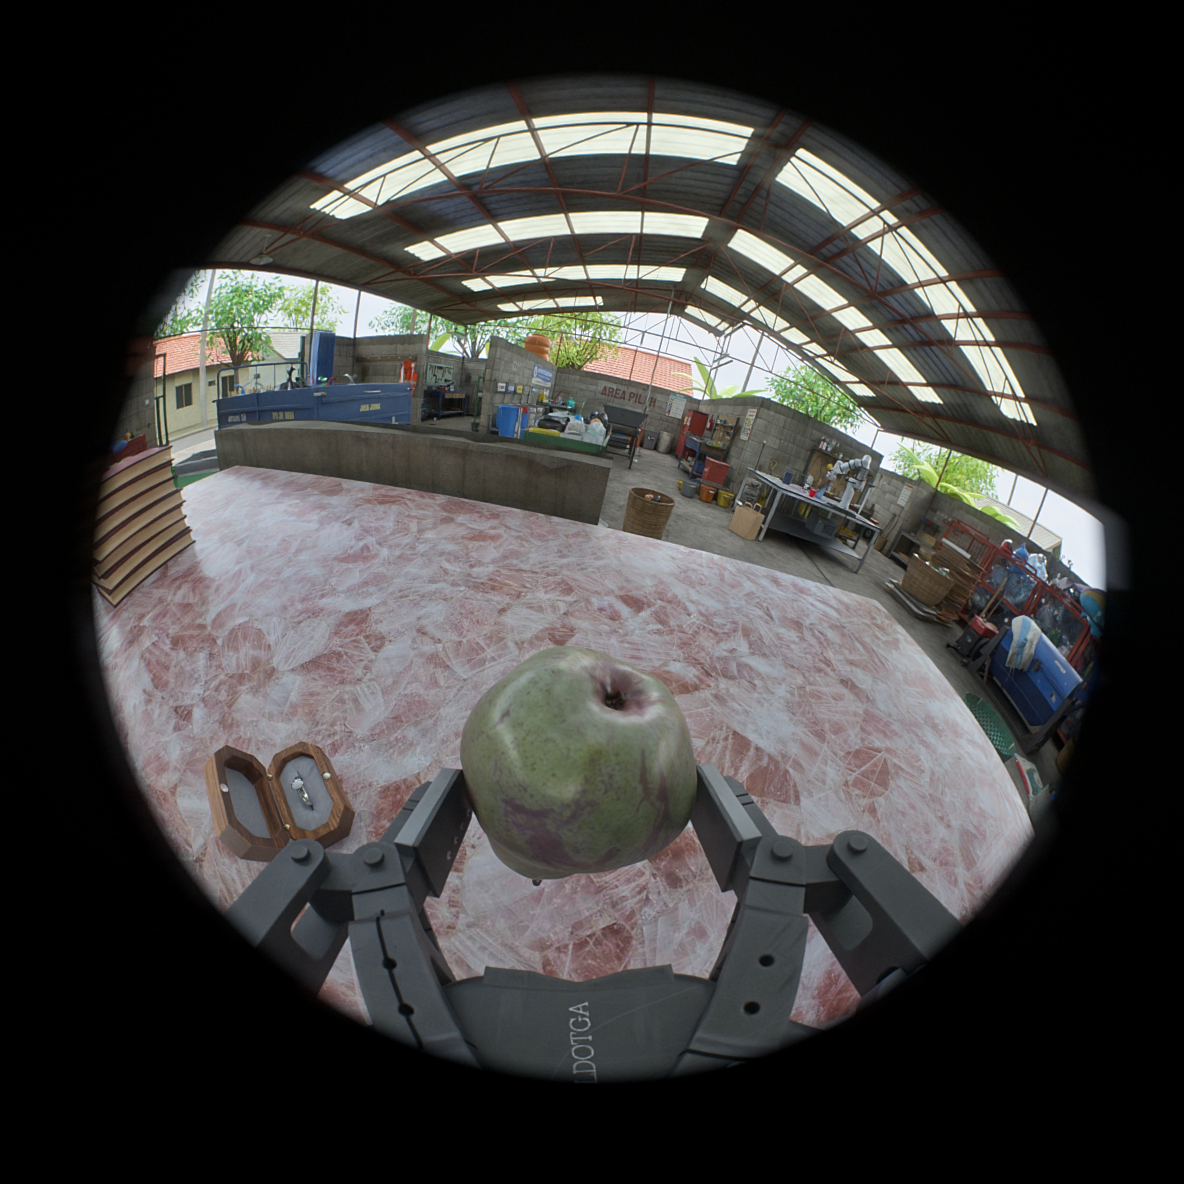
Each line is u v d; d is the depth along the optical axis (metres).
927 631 2.798
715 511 4.613
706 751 0.240
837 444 4.840
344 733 0.178
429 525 0.477
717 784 0.079
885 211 1.080
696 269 4.744
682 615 0.410
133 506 0.136
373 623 0.277
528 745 0.068
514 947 0.100
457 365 8.596
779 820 0.188
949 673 2.059
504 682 0.083
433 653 0.268
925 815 0.174
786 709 0.294
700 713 0.275
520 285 5.807
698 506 4.613
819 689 0.329
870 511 6.990
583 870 0.064
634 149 1.553
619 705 0.090
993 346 1.421
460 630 0.302
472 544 0.453
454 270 4.454
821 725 0.279
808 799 0.204
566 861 0.062
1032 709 1.196
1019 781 0.845
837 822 0.183
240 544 0.308
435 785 0.076
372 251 2.879
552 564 0.452
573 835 0.060
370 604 0.297
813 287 3.364
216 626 0.194
